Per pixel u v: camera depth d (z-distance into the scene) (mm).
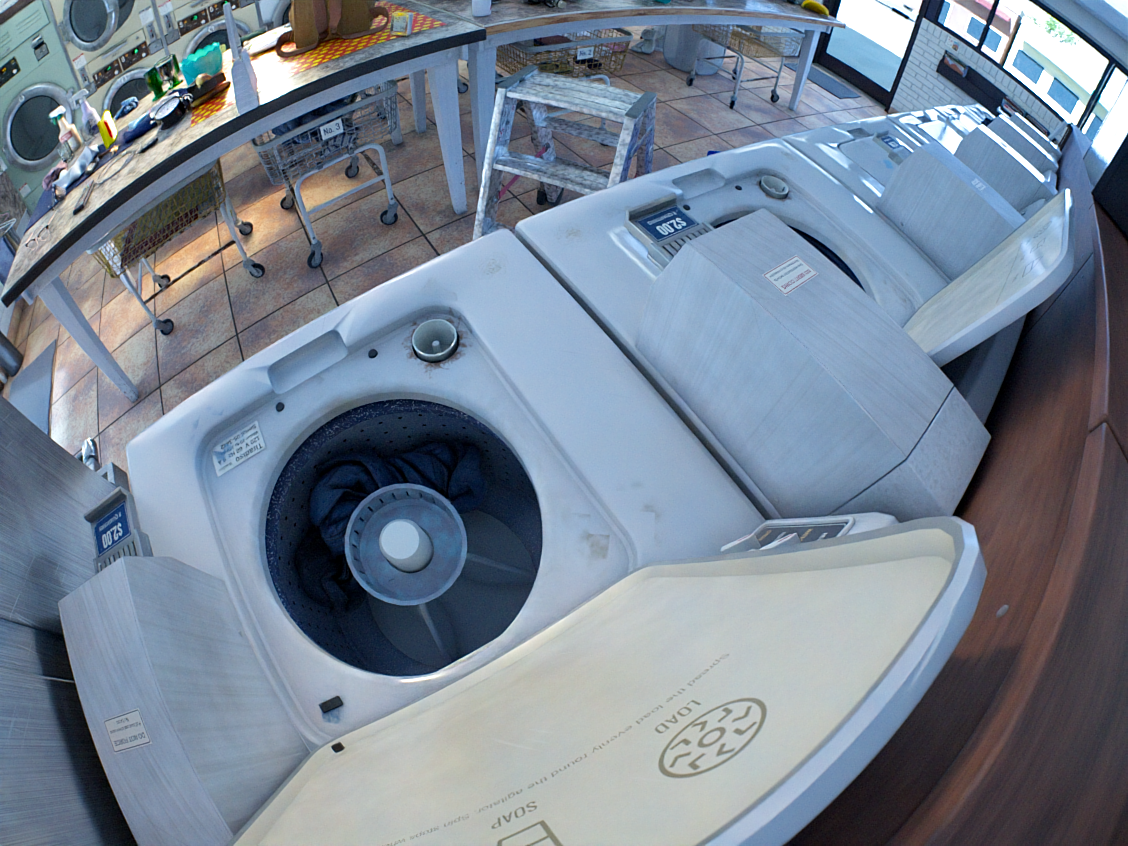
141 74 2025
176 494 478
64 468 347
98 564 294
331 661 431
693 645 236
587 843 105
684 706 175
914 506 329
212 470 524
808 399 401
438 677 434
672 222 546
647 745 158
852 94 3454
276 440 556
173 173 1047
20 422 276
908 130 1159
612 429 563
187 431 524
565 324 634
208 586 387
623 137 1245
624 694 224
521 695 312
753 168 866
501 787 174
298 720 370
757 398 464
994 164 919
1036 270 293
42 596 211
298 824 178
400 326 643
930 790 88
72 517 324
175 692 220
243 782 212
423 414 807
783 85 3249
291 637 435
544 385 588
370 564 607
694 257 445
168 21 1876
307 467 729
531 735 227
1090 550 96
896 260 766
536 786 162
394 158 2316
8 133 1303
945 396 356
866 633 135
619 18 1652
